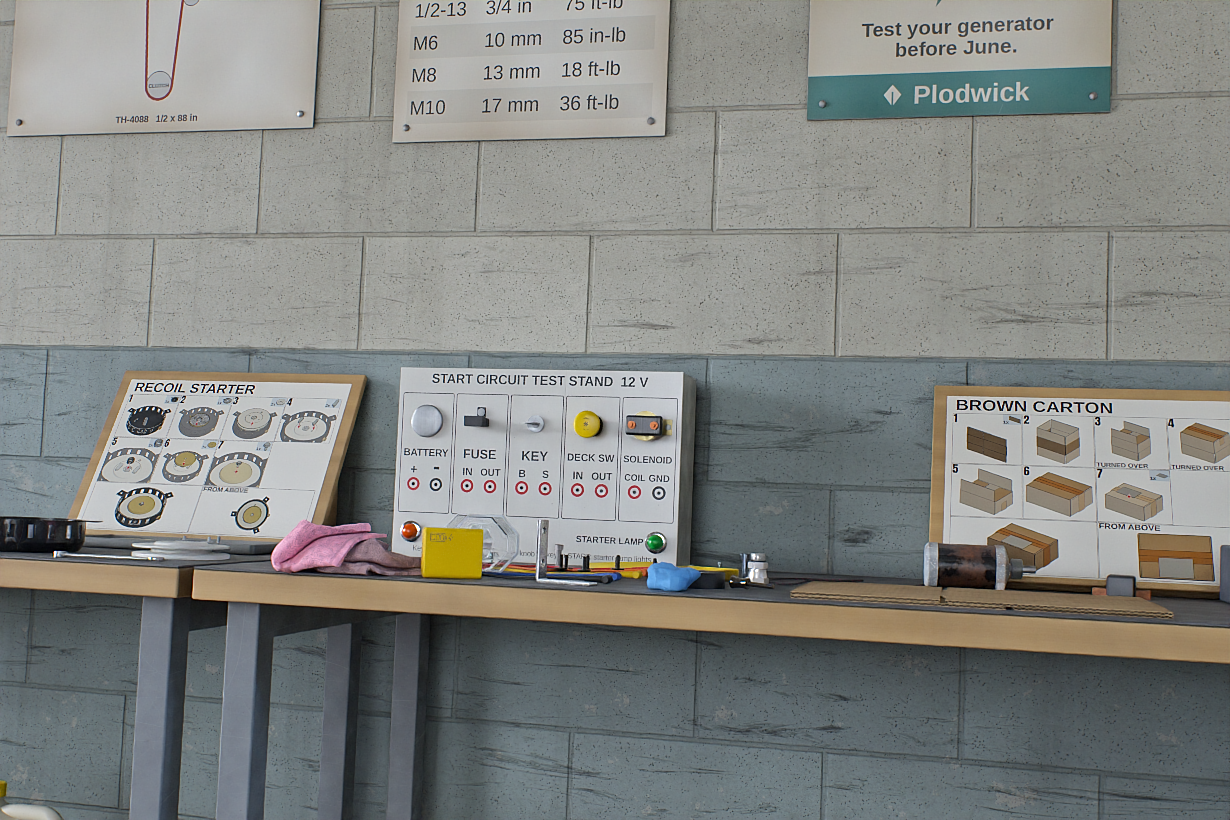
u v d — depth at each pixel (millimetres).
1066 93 2114
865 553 2141
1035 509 1972
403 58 2383
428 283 2347
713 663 2184
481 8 2355
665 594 1552
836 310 2179
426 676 2259
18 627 2487
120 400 2415
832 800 2125
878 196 2177
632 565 1973
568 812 2222
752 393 2201
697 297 2234
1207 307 2049
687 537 2160
